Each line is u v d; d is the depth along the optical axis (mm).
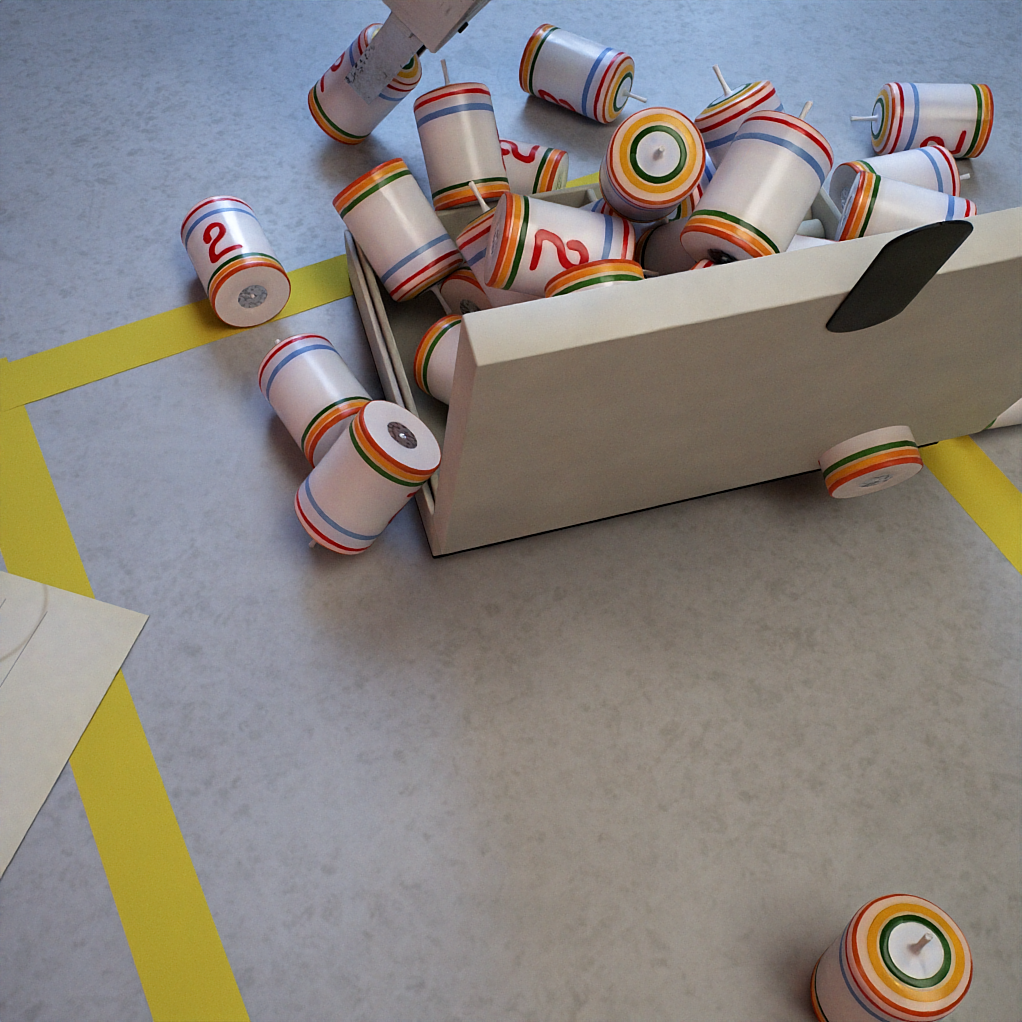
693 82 744
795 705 503
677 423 424
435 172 611
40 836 464
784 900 456
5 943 441
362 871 459
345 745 488
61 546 539
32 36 756
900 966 385
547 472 437
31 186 676
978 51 769
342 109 672
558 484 455
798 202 471
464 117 602
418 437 512
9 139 699
